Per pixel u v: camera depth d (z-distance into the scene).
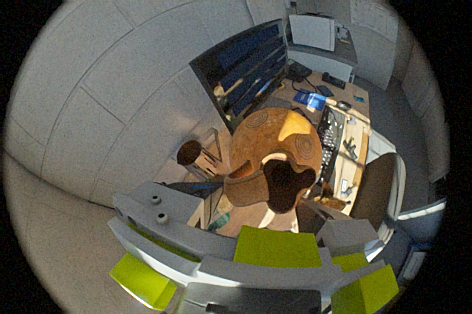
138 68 0.269
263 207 0.450
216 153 0.639
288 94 0.649
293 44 0.661
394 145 0.646
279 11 0.470
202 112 0.546
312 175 0.091
